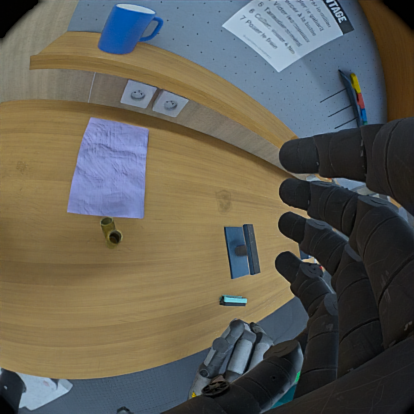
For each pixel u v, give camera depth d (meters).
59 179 0.273
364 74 0.252
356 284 0.062
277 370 0.073
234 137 0.655
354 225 0.071
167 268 0.390
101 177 0.335
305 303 0.112
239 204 0.615
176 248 0.420
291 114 0.510
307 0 0.093
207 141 0.603
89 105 0.342
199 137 0.582
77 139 0.312
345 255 0.085
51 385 0.294
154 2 0.123
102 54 0.155
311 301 0.107
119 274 0.318
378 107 0.369
